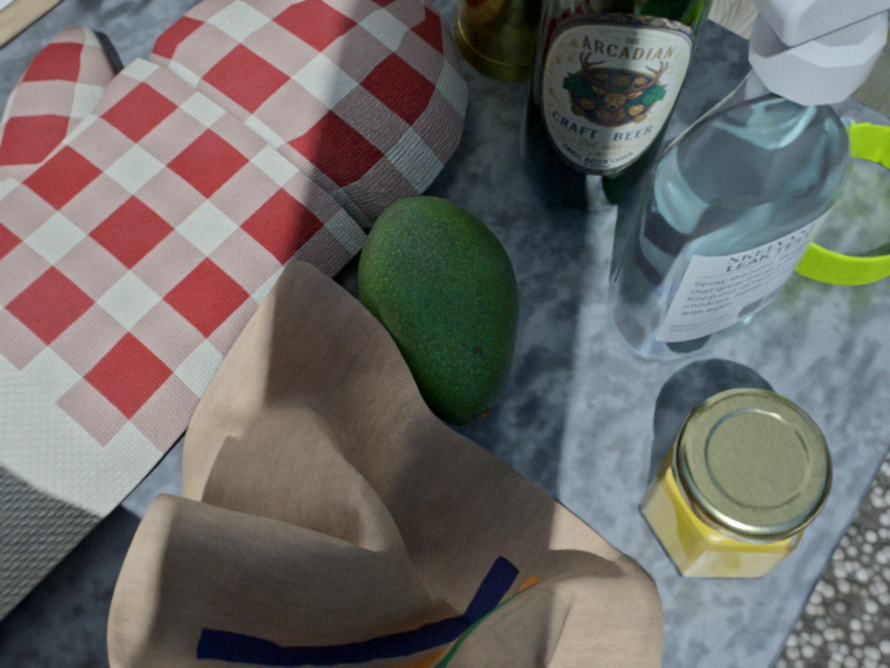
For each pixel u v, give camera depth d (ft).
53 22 1.719
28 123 1.568
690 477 1.278
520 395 1.522
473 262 1.394
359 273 1.451
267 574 1.129
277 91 1.574
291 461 1.316
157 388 1.419
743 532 1.261
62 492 1.363
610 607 1.338
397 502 1.372
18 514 1.342
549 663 1.274
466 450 1.385
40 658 1.358
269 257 1.490
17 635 1.367
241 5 1.646
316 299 1.417
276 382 1.467
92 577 1.399
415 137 1.583
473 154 1.666
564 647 1.341
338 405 1.468
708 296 1.378
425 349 1.372
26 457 1.364
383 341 1.404
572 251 1.611
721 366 1.554
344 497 1.233
